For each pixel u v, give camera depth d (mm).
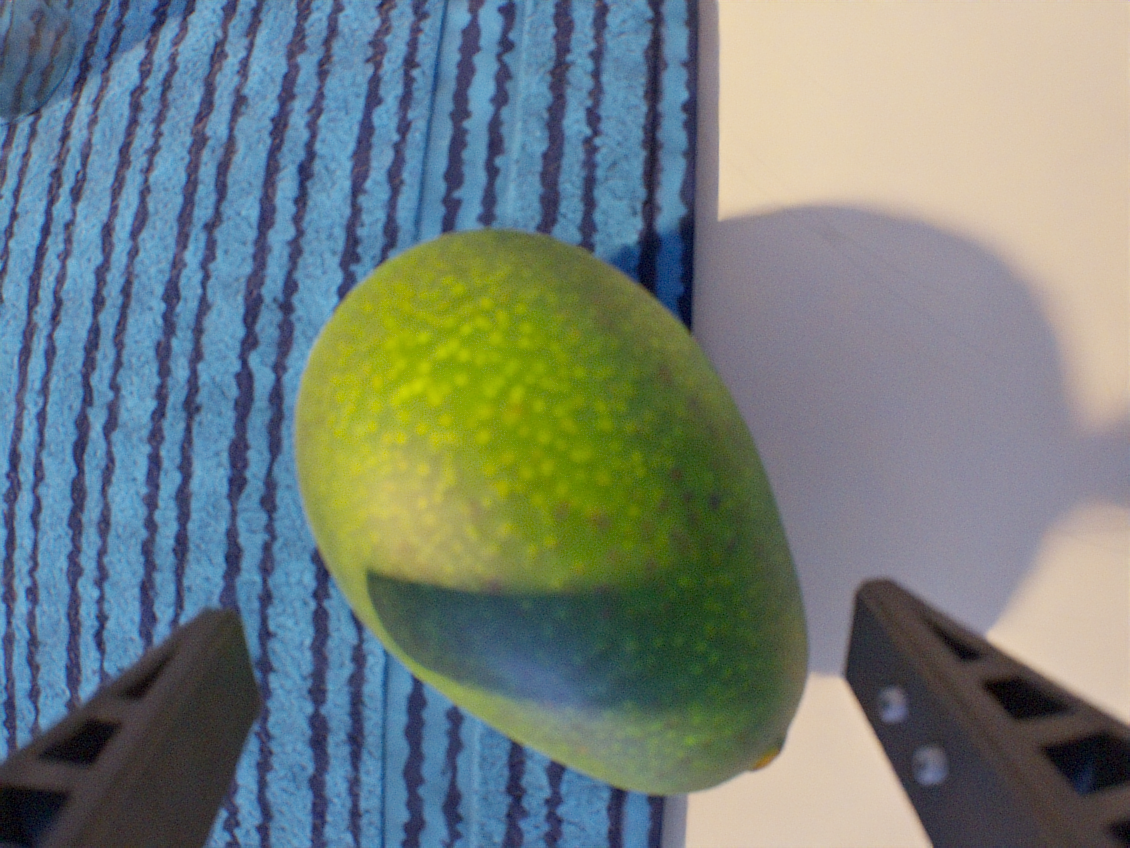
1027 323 168
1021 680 71
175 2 176
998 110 172
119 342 168
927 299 169
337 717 160
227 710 83
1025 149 171
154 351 168
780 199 171
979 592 163
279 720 160
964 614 163
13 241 172
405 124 171
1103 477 164
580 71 171
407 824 158
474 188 169
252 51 174
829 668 163
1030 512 164
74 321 169
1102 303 167
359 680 161
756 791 161
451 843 157
